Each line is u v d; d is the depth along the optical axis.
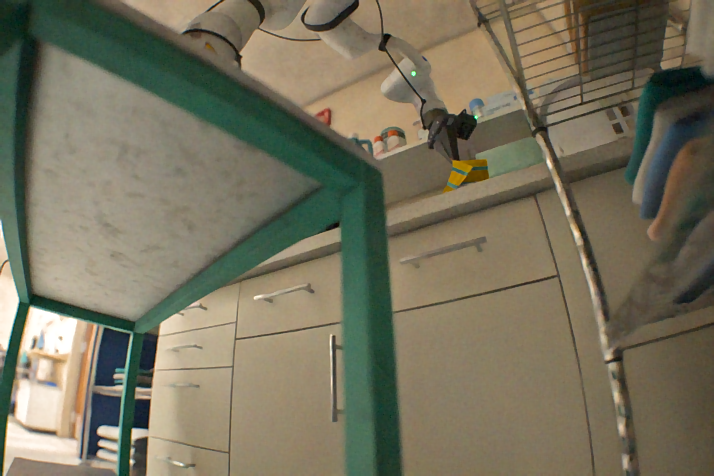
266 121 0.275
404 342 0.640
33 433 2.459
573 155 0.564
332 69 1.996
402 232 0.744
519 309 0.555
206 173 0.371
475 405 0.530
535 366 0.505
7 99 0.201
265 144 0.293
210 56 0.248
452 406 0.548
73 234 0.471
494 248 0.619
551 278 0.557
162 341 1.056
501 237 0.620
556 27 1.392
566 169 0.563
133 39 0.198
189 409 0.869
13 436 2.005
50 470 0.492
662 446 0.354
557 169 0.525
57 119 0.269
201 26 0.437
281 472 0.654
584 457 0.410
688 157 0.231
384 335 0.291
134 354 0.906
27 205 0.388
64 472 0.510
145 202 0.411
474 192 0.645
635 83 0.604
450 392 0.560
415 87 0.819
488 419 0.510
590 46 0.447
